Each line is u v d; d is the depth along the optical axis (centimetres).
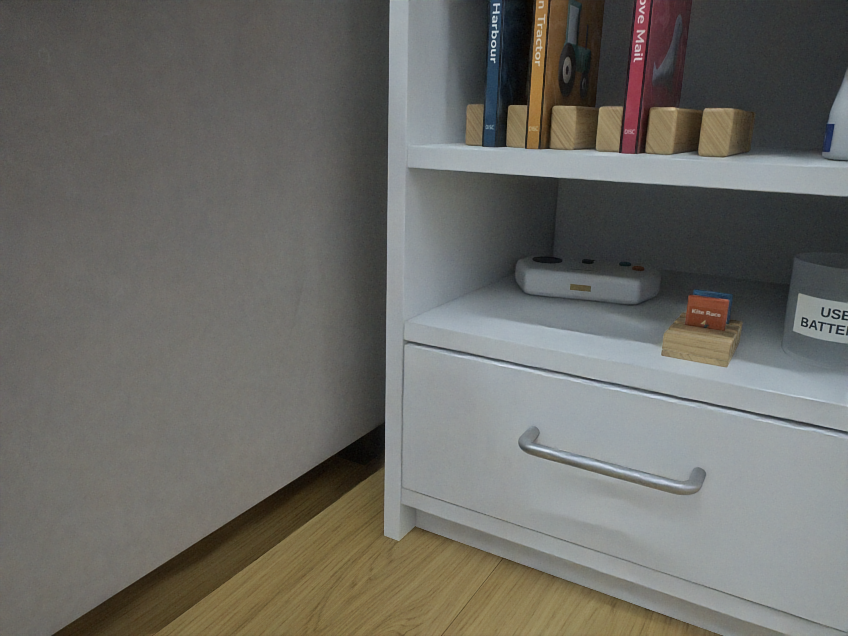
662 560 53.7
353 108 62.3
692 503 51.5
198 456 52.7
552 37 53.6
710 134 49.9
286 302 58.6
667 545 53.2
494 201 73.7
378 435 82.3
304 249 59.5
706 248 82.5
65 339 41.5
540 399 55.9
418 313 63.3
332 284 63.9
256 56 51.0
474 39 64.2
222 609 57.5
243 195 52.2
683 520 52.1
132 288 45.0
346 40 59.8
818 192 43.2
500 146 57.6
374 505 73.4
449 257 66.8
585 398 53.9
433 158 56.2
